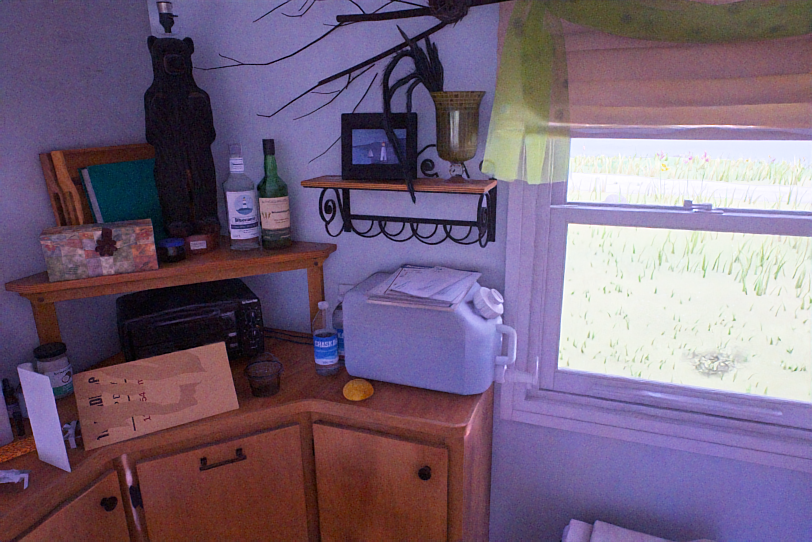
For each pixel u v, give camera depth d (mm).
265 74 1571
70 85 1432
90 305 1547
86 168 1449
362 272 1644
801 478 1378
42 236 1278
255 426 1347
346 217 1604
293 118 1580
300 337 1737
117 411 1217
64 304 1471
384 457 1336
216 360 1337
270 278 1765
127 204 1519
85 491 1145
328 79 1491
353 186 1401
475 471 1436
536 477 1636
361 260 1633
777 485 1403
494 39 1337
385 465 1342
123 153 1560
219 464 1275
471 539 1468
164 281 1468
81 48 1452
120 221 1420
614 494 1565
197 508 1318
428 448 1284
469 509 1404
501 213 1450
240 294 1556
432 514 1334
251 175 1682
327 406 1352
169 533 1304
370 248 1612
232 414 1307
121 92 1581
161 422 1249
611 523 1593
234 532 1377
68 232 1301
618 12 1172
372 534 1419
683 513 1510
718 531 1490
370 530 1418
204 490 1313
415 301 1286
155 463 1246
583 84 1236
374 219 1575
